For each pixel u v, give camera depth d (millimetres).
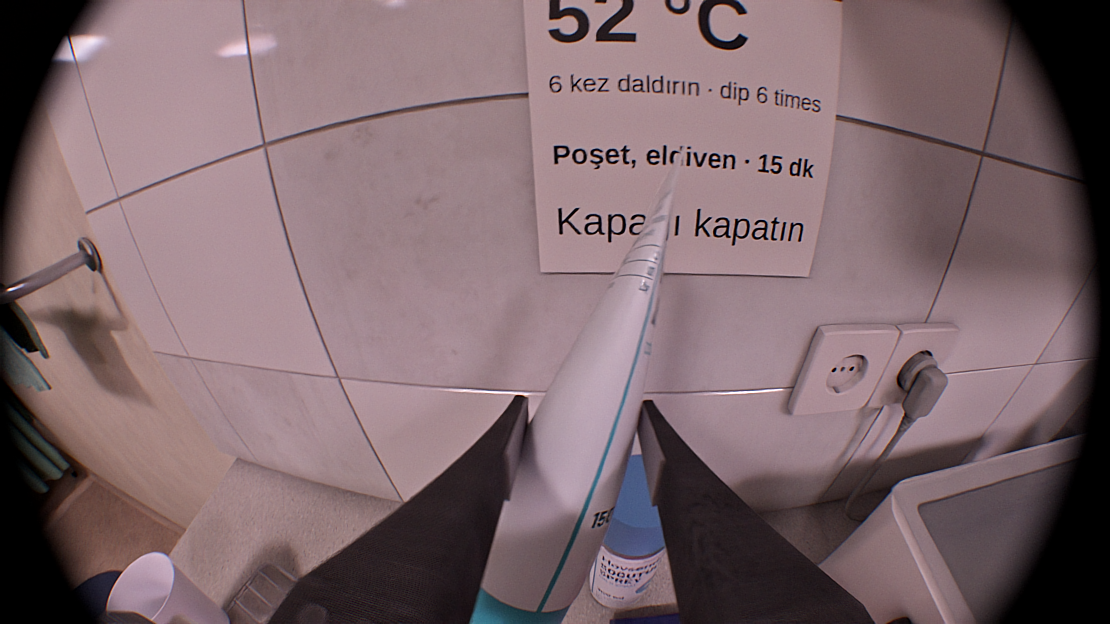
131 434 553
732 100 165
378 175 210
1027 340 209
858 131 163
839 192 183
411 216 222
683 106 170
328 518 376
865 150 167
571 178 197
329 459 380
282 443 383
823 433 287
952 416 268
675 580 61
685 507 66
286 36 163
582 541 99
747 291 225
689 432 294
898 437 238
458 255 233
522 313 250
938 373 202
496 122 190
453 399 297
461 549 55
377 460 362
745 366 255
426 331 265
